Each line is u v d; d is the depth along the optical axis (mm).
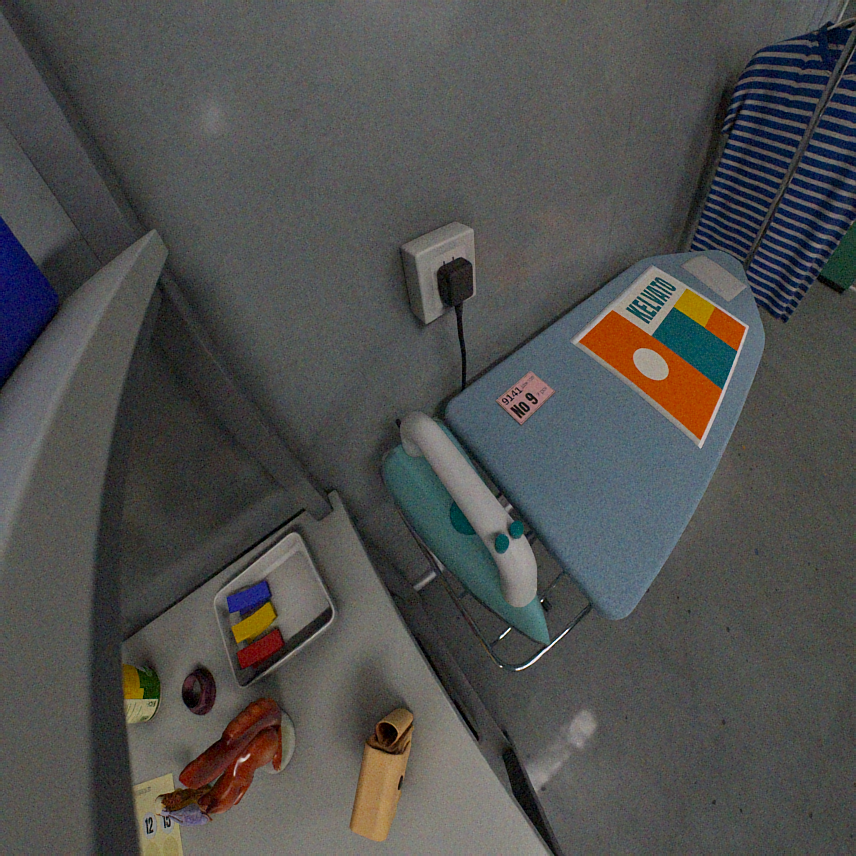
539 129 315
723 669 692
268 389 320
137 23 93
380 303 348
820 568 727
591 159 397
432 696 282
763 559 840
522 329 559
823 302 1584
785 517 890
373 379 411
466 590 329
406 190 282
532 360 493
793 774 434
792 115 389
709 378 411
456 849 185
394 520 693
